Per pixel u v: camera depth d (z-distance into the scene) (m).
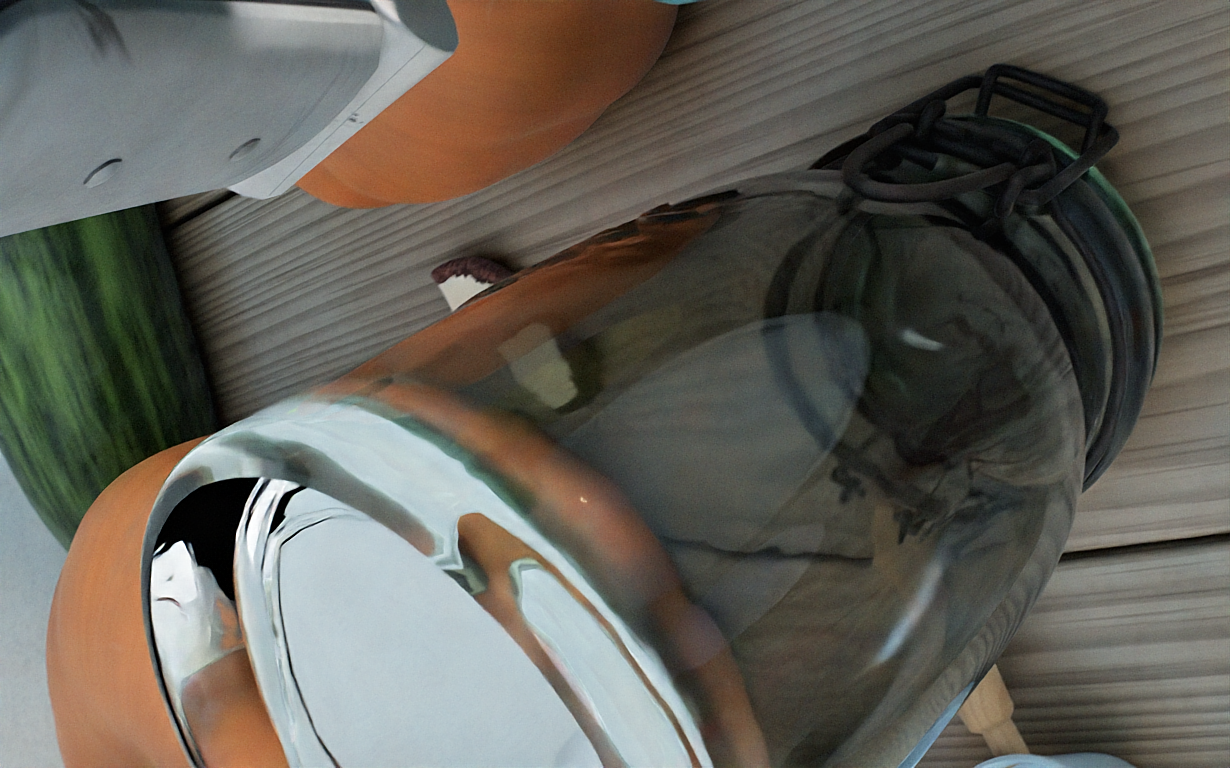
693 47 0.346
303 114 0.077
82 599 0.382
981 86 0.289
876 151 0.230
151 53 0.055
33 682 0.585
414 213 0.431
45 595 0.599
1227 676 0.317
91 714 0.389
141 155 0.062
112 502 0.395
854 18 0.316
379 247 0.447
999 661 0.359
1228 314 0.287
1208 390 0.296
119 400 0.477
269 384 0.515
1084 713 0.348
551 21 0.281
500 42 0.277
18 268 0.449
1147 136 0.284
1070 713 0.351
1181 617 0.320
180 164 0.068
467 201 0.415
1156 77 0.277
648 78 0.358
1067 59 0.288
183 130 0.063
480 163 0.311
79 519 0.491
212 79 0.061
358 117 0.089
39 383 0.465
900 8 0.308
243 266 0.498
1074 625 0.340
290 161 0.089
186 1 0.058
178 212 0.512
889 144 0.236
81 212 0.065
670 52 0.351
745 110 0.344
